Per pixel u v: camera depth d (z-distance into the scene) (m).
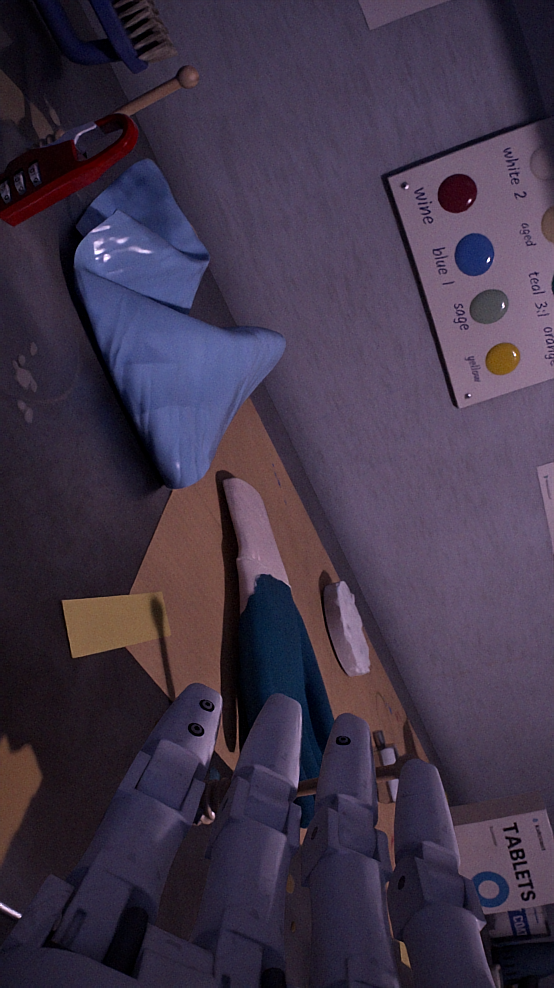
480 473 0.750
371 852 0.102
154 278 0.342
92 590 0.235
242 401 0.420
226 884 0.078
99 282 0.298
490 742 1.086
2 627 0.182
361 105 0.529
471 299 0.619
